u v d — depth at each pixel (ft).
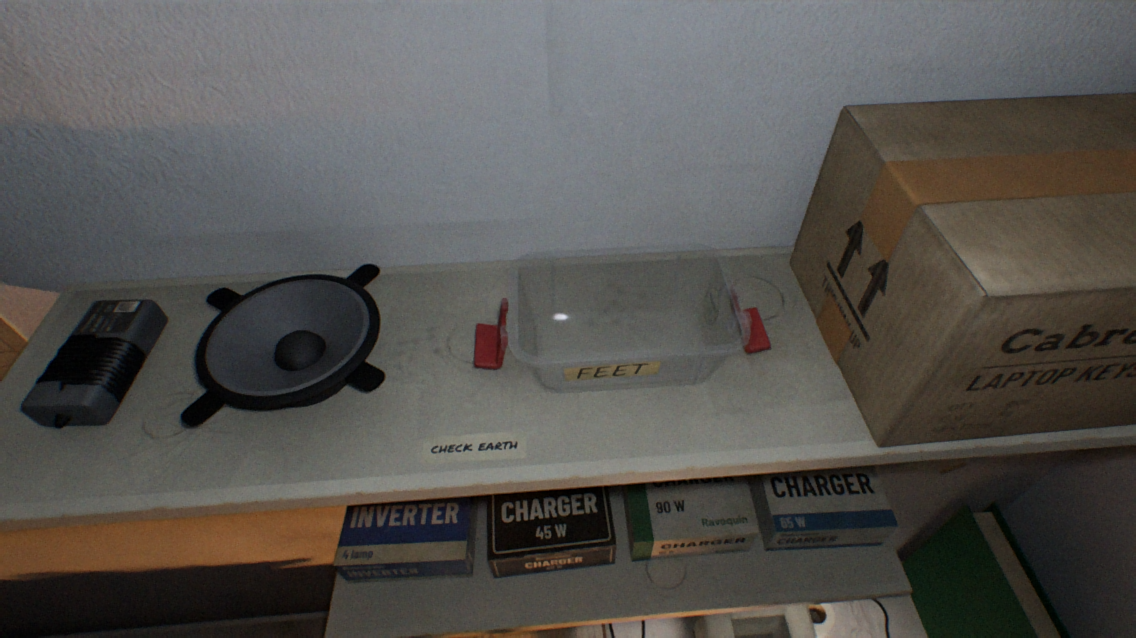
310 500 1.423
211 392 1.418
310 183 1.689
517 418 1.561
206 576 3.647
